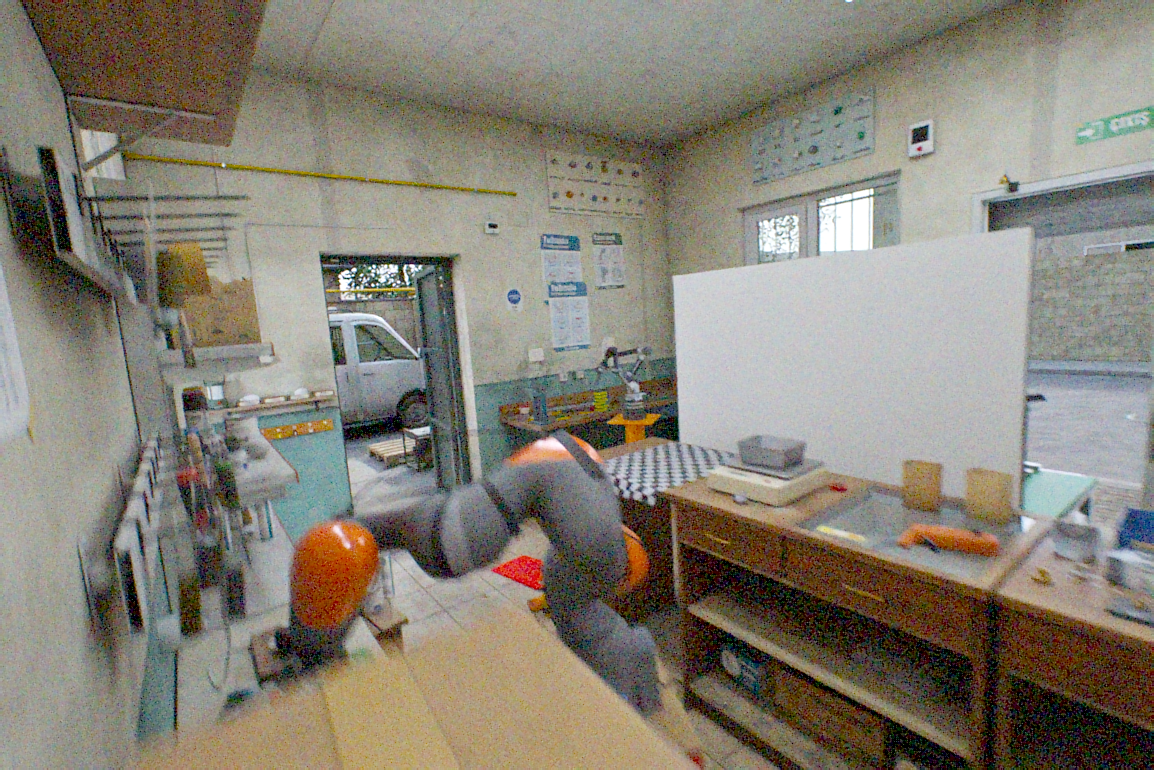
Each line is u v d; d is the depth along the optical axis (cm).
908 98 347.2
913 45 341.3
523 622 37.9
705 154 478.5
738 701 203.2
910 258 189.0
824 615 198.8
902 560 139.8
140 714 71.0
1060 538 143.4
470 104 385.8
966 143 325.9
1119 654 107.3
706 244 490.6
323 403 348.6
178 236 298.1
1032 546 144.3
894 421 200.5
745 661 207.2
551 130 439.5
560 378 459.5
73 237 49.7
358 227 353.6
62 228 52.8
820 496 188.9
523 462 87.1
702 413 276.5
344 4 259.0
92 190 116.4
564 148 448.3
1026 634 119.1
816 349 221.6
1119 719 144.0
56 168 53.2
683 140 496.1
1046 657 116.8
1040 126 298.4
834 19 304.1
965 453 183.3
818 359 221.5
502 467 87.7
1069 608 114.8
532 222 434.4
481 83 353.3
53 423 50.6
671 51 327.6
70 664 43.7
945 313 182.6
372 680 32.6
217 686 114.2
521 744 27.1
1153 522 140.2
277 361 331.1
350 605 80.4
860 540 153.3
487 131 405.4
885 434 203.8
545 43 307.7
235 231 313.8
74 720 42.4
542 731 27.8
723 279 254.8
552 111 409.1
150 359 126.9
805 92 399.8
